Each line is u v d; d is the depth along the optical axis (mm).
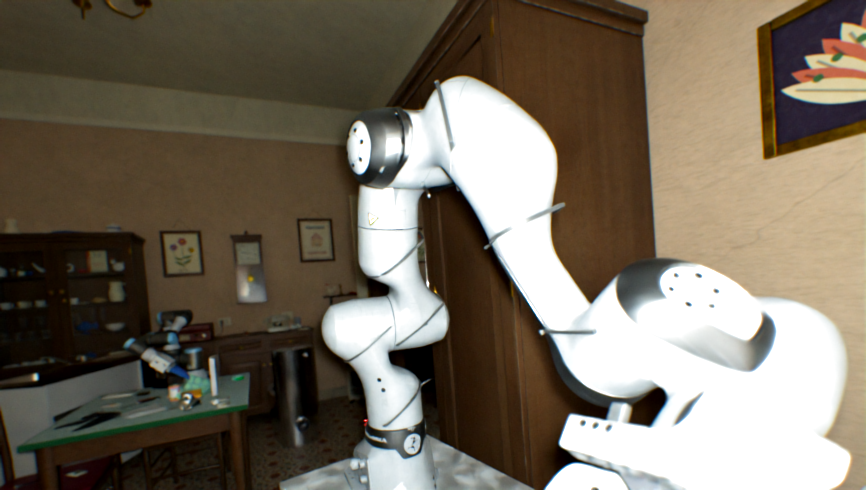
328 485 766
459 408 1469
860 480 958
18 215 3200
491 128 384
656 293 280
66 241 2995
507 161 376
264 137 3973
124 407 1787
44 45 2925
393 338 675
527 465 1121
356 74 3662
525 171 379
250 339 3507
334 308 669
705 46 1189
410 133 472
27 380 2487
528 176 382
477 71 1178
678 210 1305
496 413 1239
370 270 640
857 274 933
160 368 1837
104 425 1529
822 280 991
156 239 3599
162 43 3010
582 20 1224
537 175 385
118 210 3481
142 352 1823
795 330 277
